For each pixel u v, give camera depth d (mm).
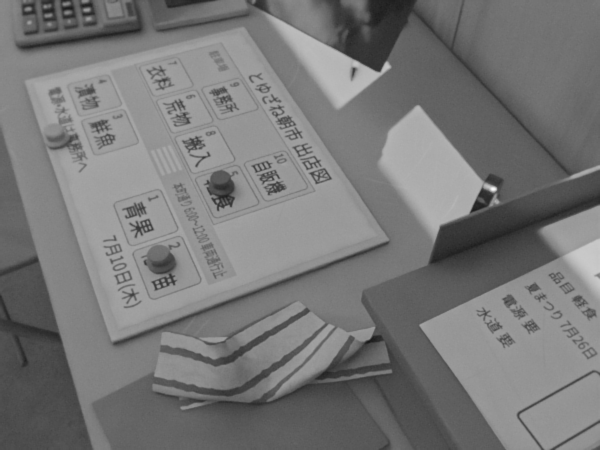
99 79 826
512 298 533
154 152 753
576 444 461
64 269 660
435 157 772
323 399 580
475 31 837
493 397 480
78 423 1314
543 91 758
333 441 558
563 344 508
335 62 872
